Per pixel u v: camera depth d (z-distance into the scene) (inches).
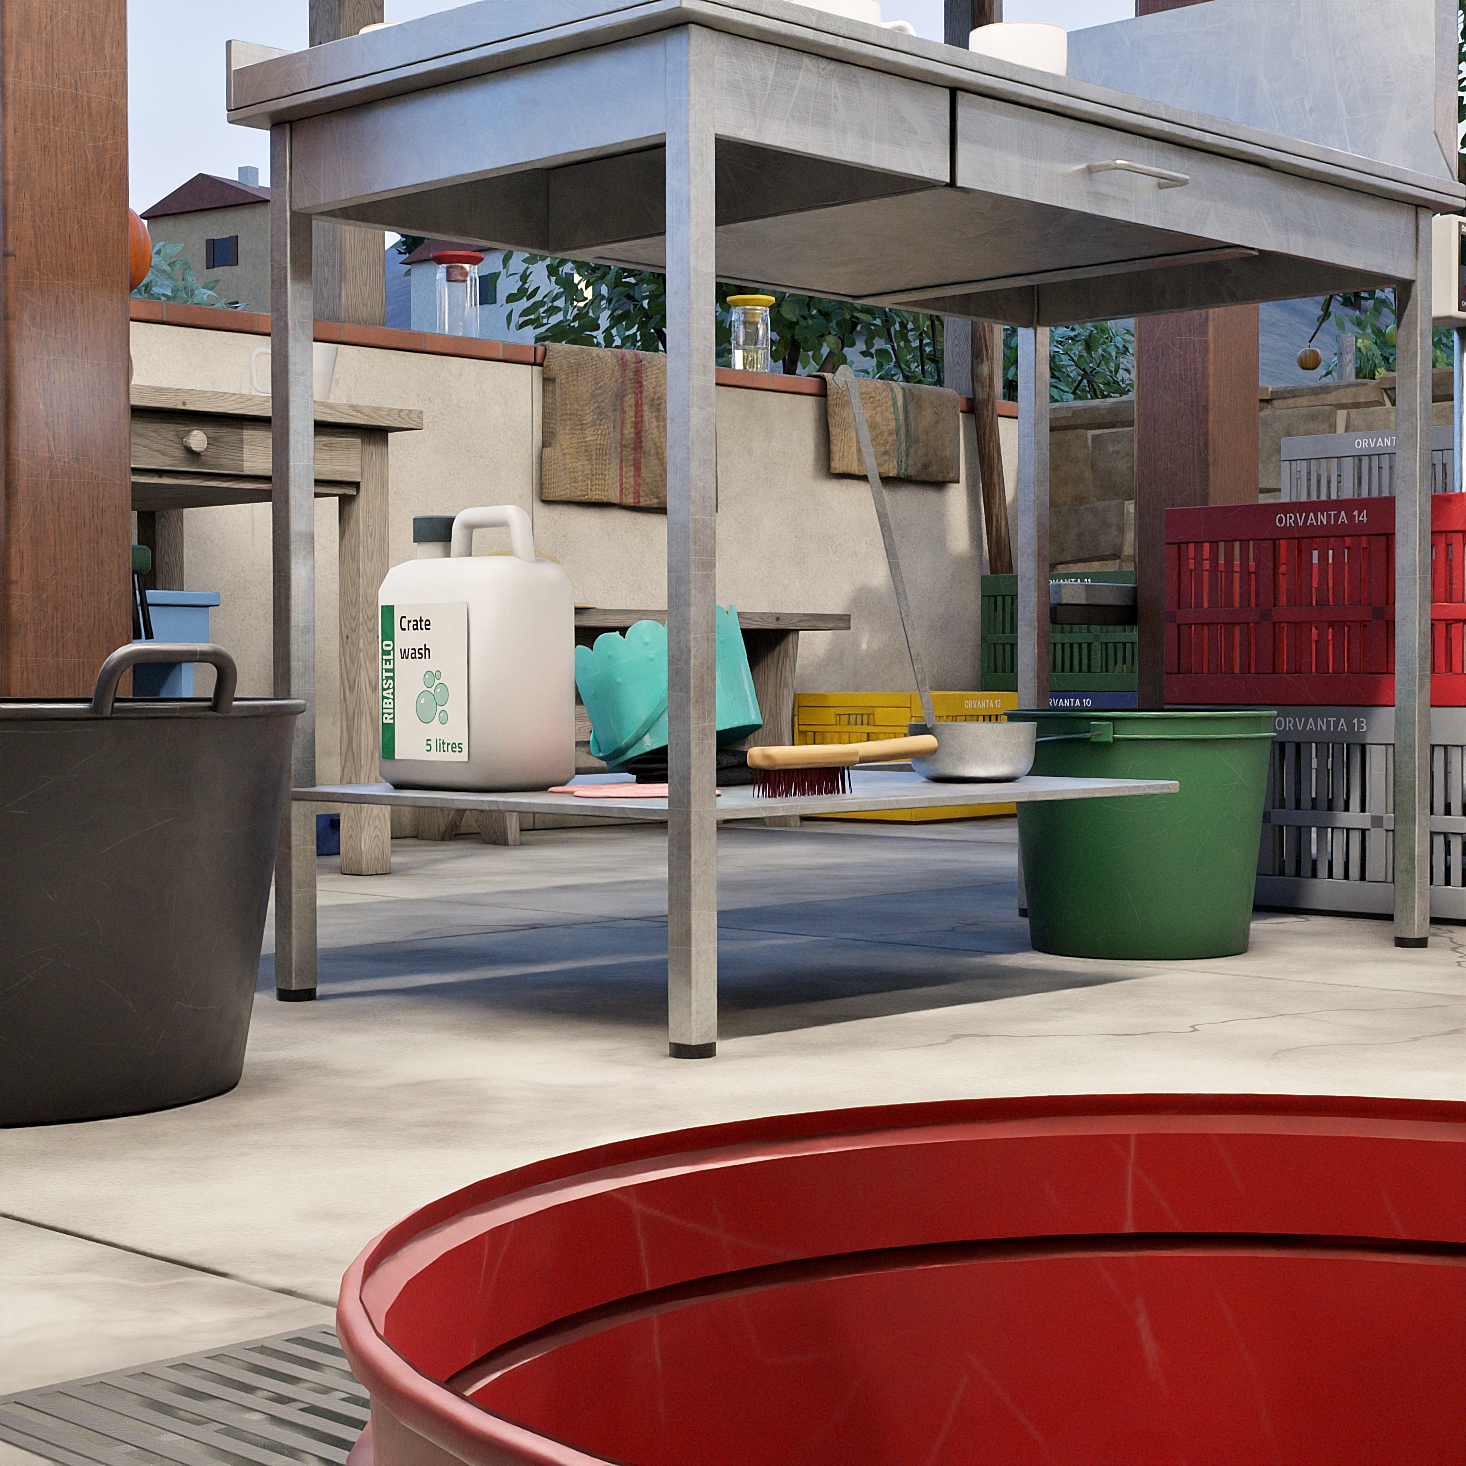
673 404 86.24
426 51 92.66
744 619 210.01
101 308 100.54
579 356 213.41
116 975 74.22
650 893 151.07
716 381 225.68
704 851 86.45
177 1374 47.44
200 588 188.39
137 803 73.71
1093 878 115.66
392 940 124.86
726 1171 18.26
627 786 96.71
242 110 100.40
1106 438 254.11
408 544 202.10
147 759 73.68
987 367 249.36
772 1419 18.35
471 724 97.00
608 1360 17.31
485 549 207.73
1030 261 114.00
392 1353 12.27
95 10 100.15
